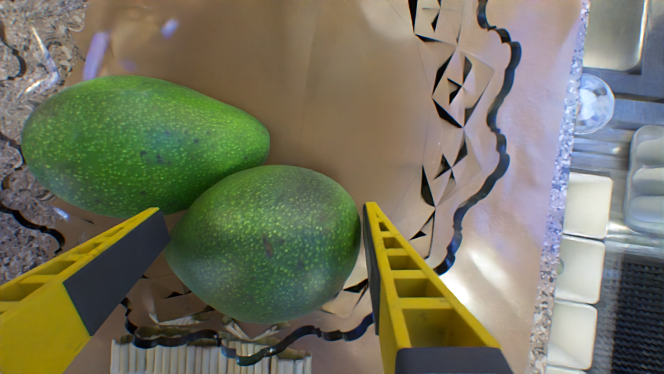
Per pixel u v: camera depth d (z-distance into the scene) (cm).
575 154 46.4
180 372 17.0
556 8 17.2
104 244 9.2
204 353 16.9
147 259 10.9
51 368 7.3
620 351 44.3
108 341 18.4
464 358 5.1
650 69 46.1
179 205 13.2
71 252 8.8
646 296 44.4
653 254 44.8
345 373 17.3
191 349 17.0
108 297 9.0
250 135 13.8
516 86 17.2
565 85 17.1
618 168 45.6
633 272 43.7
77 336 8.1
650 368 43.9
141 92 11.7
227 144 13.0
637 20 47.6
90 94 11.1
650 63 46.2
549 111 17.1
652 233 44.2
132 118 11.1
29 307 6.9
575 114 17.0
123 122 11.0
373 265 8.0
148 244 10.9
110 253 9.2
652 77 46.1
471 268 17.0
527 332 16.7
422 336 6.5
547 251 16.9
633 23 48.3
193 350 17.0
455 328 6.2
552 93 17.1
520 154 17.1
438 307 6.2
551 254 16.8
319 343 17.4
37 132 10.6
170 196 12.5
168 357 17.0
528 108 17.2
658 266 44.4
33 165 10.9
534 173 17.0
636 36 47.4
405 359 5.1
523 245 16.9
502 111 17.2
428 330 6.5
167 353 17.0
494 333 16.8
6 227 19.2
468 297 17.0
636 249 45.2
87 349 18.5
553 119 17.0
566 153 17.0
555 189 17.0
